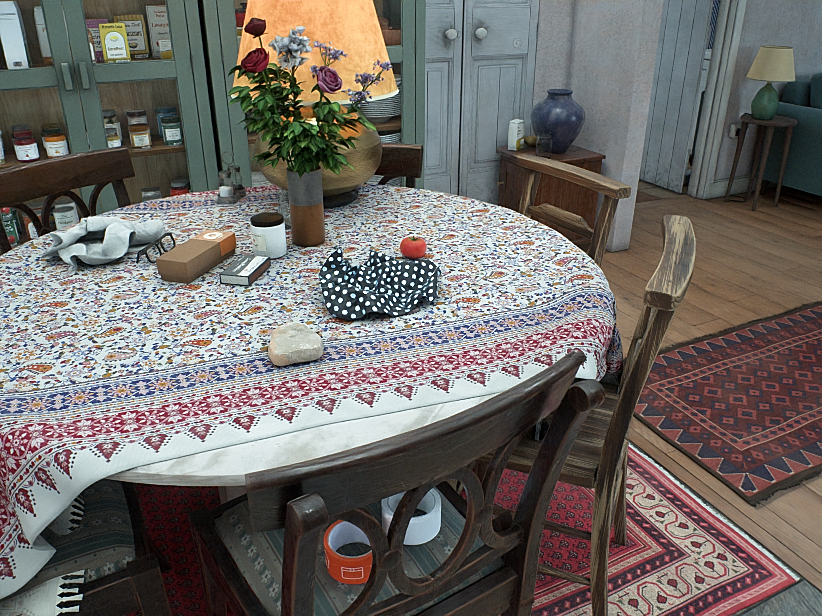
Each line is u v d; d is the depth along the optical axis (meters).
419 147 2.030
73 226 1.654
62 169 1.950
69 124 2.312
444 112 3.378
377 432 0.909
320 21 1.539
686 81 4.303
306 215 1.512
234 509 1.178
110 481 1.247
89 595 1.036
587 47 3.426
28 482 0.896
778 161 4.341
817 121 4.025
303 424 0.923
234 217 1.744
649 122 4.673
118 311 1.244
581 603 1.537
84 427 0.914
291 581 0.731
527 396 0.816
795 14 4.173
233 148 2.585
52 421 0.922
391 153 2.058
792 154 4.241
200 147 2.541
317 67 1.555
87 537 1.099
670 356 2.562
